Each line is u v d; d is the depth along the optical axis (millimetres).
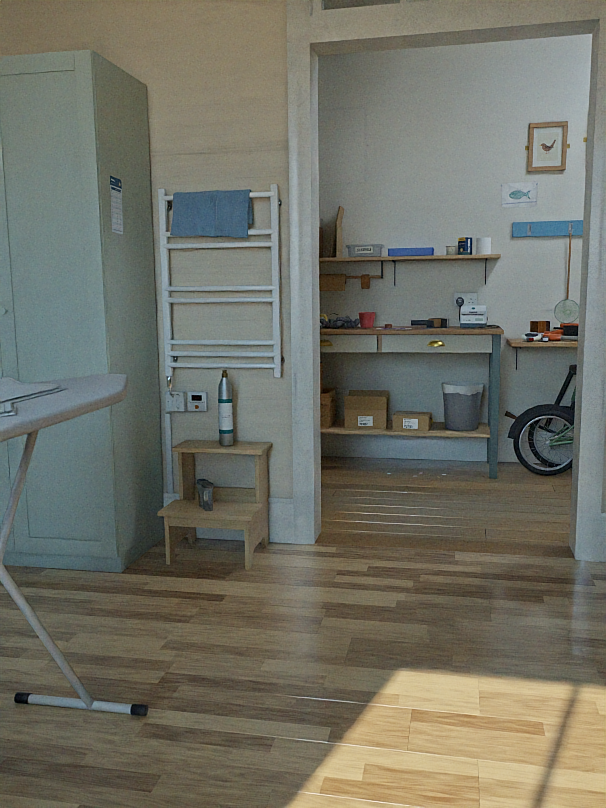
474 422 4583
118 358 2976
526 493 4146
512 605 2682
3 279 2918
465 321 4552
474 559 3142
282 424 3315
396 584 2884
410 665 2262
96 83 2759
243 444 3264
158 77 3198
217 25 3116
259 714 2010
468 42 3063
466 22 2913
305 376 3245
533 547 3268
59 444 2984
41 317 2918
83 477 2984
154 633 2495
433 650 2354
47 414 1501
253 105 3135
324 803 1660
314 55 3144
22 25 3284
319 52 3164
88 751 1859
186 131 3208
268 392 3306
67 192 2820
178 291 3321
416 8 2942
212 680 2189
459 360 4885
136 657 2332
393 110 4738
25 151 2830
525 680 2170
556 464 4681
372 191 4838
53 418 1518
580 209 4604
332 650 2361
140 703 2072
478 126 4652
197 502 3206
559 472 4504
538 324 4604
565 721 1964
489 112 4627
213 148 3195
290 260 3173
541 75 4538
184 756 1834
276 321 3175
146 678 2205
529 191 4646
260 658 2316
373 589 2838
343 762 1803
